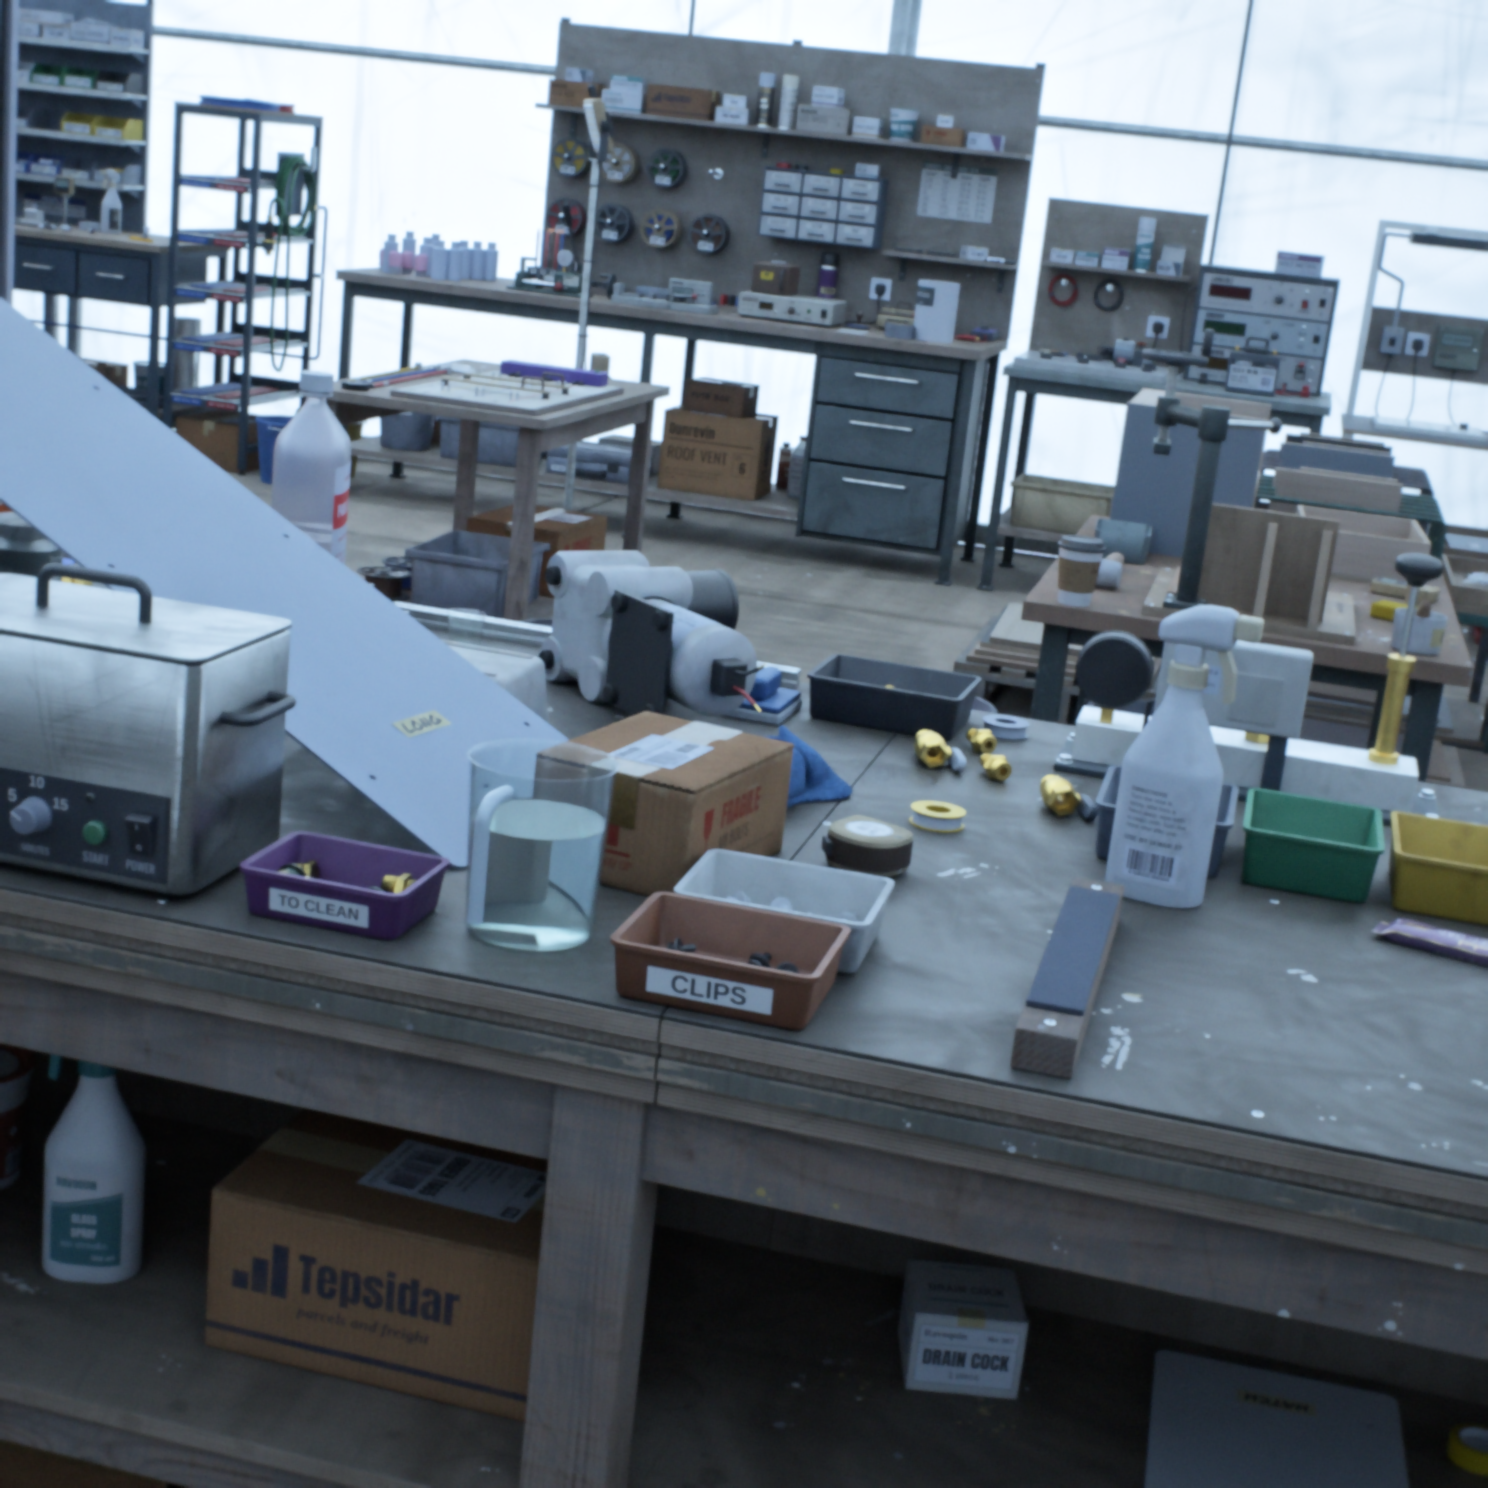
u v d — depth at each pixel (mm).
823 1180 1624
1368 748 5289
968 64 8762
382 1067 1695
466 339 9938
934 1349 1969
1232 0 8826
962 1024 1640
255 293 9234
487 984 1630
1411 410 8569
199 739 1679
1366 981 1826
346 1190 1914
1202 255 8722
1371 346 8607
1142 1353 2084
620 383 6997
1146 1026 1675
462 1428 1848
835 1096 1578
